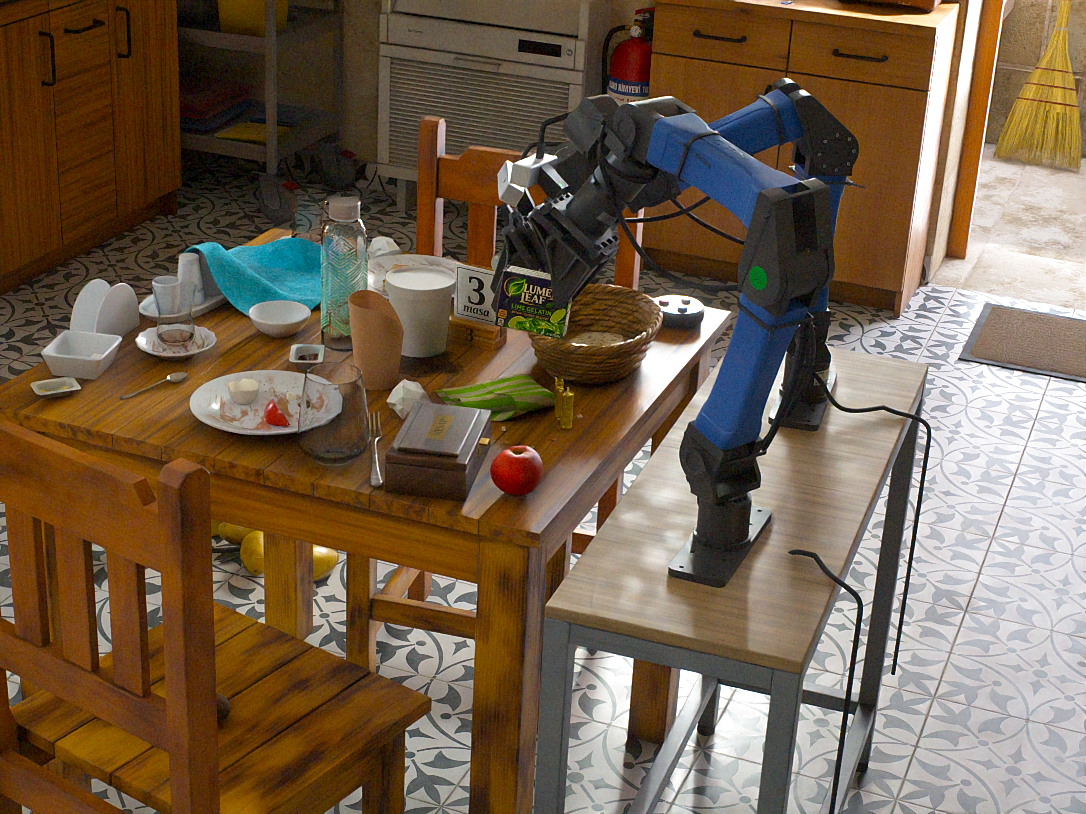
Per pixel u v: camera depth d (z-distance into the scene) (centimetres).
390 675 322.1
